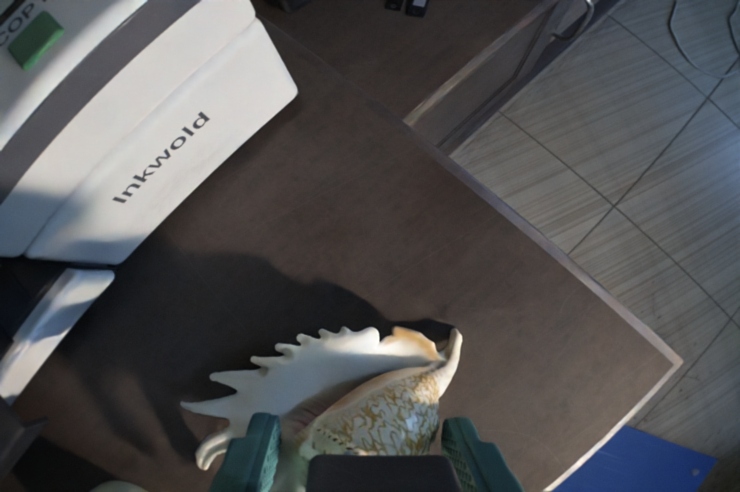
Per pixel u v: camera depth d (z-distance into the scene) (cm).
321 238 23.2
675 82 101.2
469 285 22.9
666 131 100.0
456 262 23.0
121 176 16.4
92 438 22.3
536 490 21.8
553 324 22.6
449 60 44.9
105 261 20.4
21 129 10.5
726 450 92.0
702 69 100.8
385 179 23.5
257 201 23.5
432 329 22.7
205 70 15.7
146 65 12.9
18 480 22.0
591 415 22.1
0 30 10.4
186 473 22.1
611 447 91.8
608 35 102.5
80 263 19.5
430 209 23.3
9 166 11.1
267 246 23.2
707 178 98.7
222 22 13.9
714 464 90.4
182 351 22.8
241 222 23.4
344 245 23.2
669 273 96.8
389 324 22.8
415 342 21.4
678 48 102.1
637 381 22.3
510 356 22.5
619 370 22.3
